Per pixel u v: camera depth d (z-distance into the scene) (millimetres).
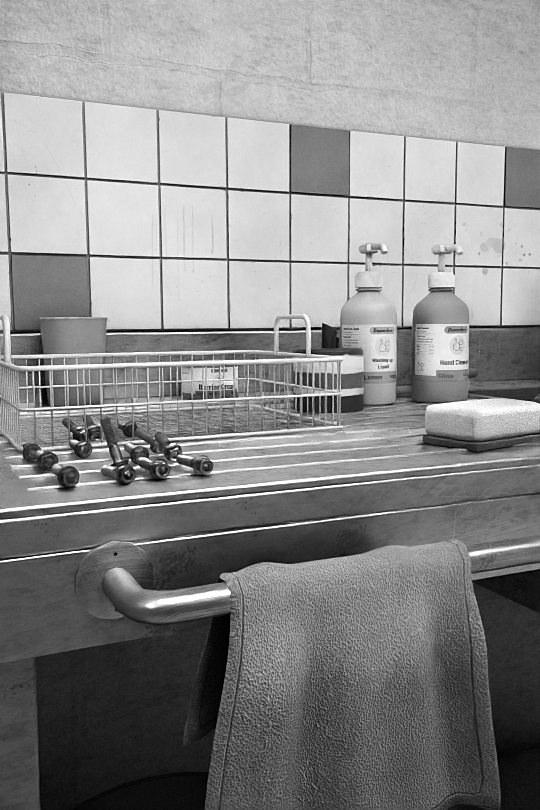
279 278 1168
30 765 483
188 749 1187
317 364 920
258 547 512
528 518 605
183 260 1105
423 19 1237
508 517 597
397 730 472
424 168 1254
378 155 1218
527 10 1317
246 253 1144
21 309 1022
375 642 463
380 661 461
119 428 747
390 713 467
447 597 492
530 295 1367
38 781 487
